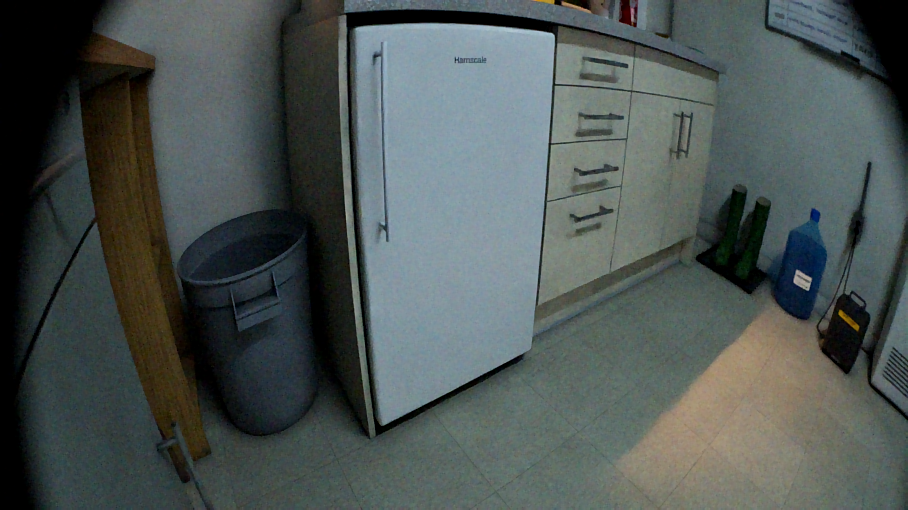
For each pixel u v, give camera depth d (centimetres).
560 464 110.0
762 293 190.6
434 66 80.1
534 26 103.2
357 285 93.7
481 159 97.4
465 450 112.9
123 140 60.9
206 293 85.8
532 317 132.4
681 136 154.3
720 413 124.2
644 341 152.7
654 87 131.2
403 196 88.9
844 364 140.6
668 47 121.4
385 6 67.1
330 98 77.9
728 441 114.9
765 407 125.9
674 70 134.8
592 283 163.2
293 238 117.9
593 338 152.8
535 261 123.3
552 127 110.5
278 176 123.4
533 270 124.2
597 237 142.7
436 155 89.7
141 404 41.0
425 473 106.6
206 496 50.7
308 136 97.5
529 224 115.8
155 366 84.8
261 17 97.1
